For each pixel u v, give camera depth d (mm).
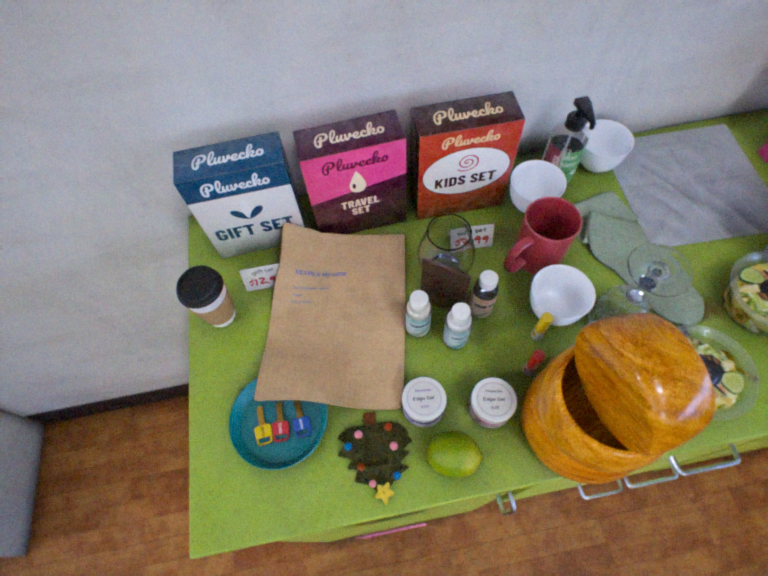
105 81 610
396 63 668
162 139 704
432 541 1391
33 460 1531
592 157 801
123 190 777
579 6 645
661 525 1378
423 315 657
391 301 749
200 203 682
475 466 594
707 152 856
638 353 432
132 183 767
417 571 1358
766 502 1391
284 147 762
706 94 840
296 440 658
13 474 1439
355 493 625
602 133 843
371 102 718
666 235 781
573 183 841
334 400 664
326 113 720
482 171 740
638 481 1435
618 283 746
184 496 1484
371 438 654
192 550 604
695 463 1450
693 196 813
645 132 887
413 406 628
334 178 689
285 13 579
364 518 611
